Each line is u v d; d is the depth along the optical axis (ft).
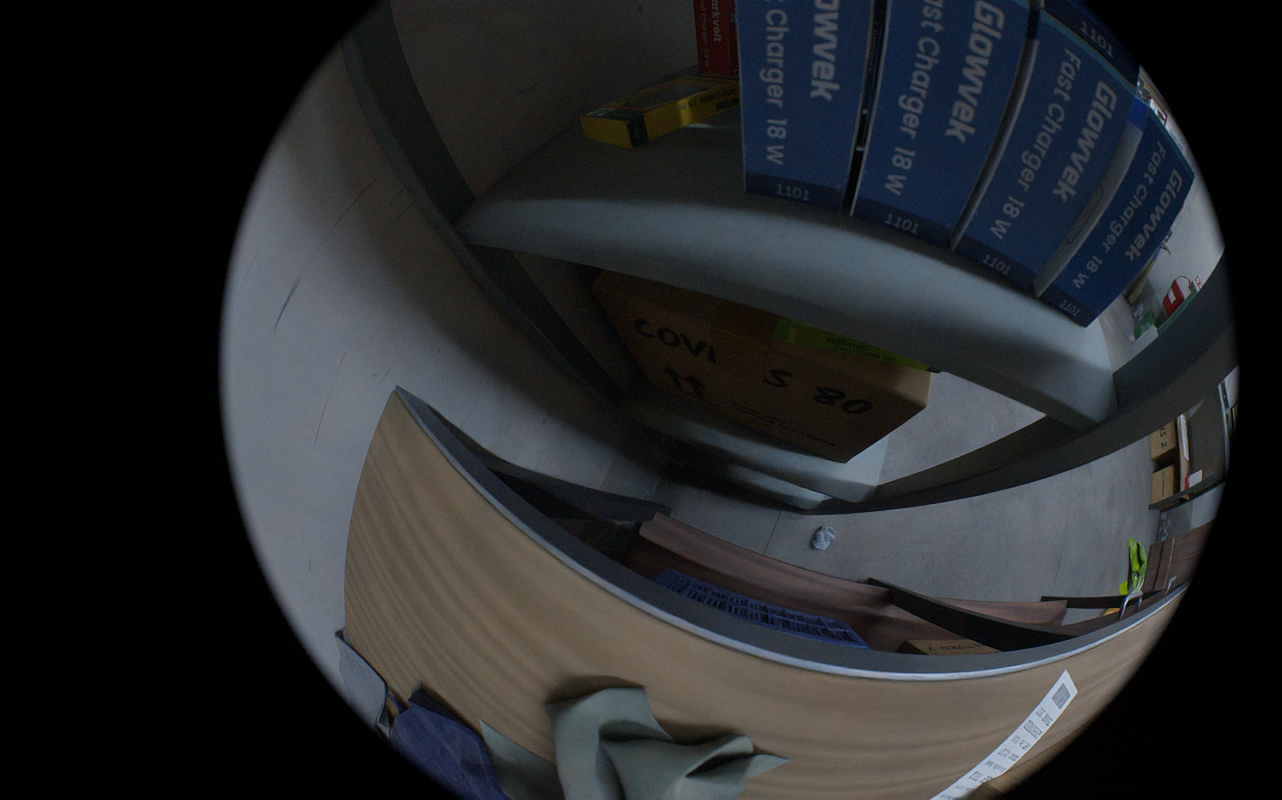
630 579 0.357
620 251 0.366
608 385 1.454
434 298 0.565
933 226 0.322
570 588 0.300
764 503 2.717
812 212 0.381
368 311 0.378
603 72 0.716
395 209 0.364
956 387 3.076
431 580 0.278
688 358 1.072
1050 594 1.654
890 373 0.727
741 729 0.202
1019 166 0.192
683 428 1.509
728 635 0.285
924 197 0.296
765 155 0.341
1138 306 3.146
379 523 0.309
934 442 2.824
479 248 0.610
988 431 2.792
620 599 0.302
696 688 0.238
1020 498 2.367
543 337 0.833
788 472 1.382
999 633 0.645
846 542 2.481
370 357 0.407
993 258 0.307
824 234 0.359
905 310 0.302
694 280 0.356
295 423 0.176
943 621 1.070
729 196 0.406
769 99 0.270
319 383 0.257
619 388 1.562
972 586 2.041
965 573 2.130
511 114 0.532
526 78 0.496
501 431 0.928
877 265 0.332
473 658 0.221
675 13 0.771
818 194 0.365
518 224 0.434
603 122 0.505
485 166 0.553
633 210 0.407
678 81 0.612
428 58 0.201
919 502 0.809
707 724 0.208
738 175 0.434
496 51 0.353
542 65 0.508
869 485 1.319
